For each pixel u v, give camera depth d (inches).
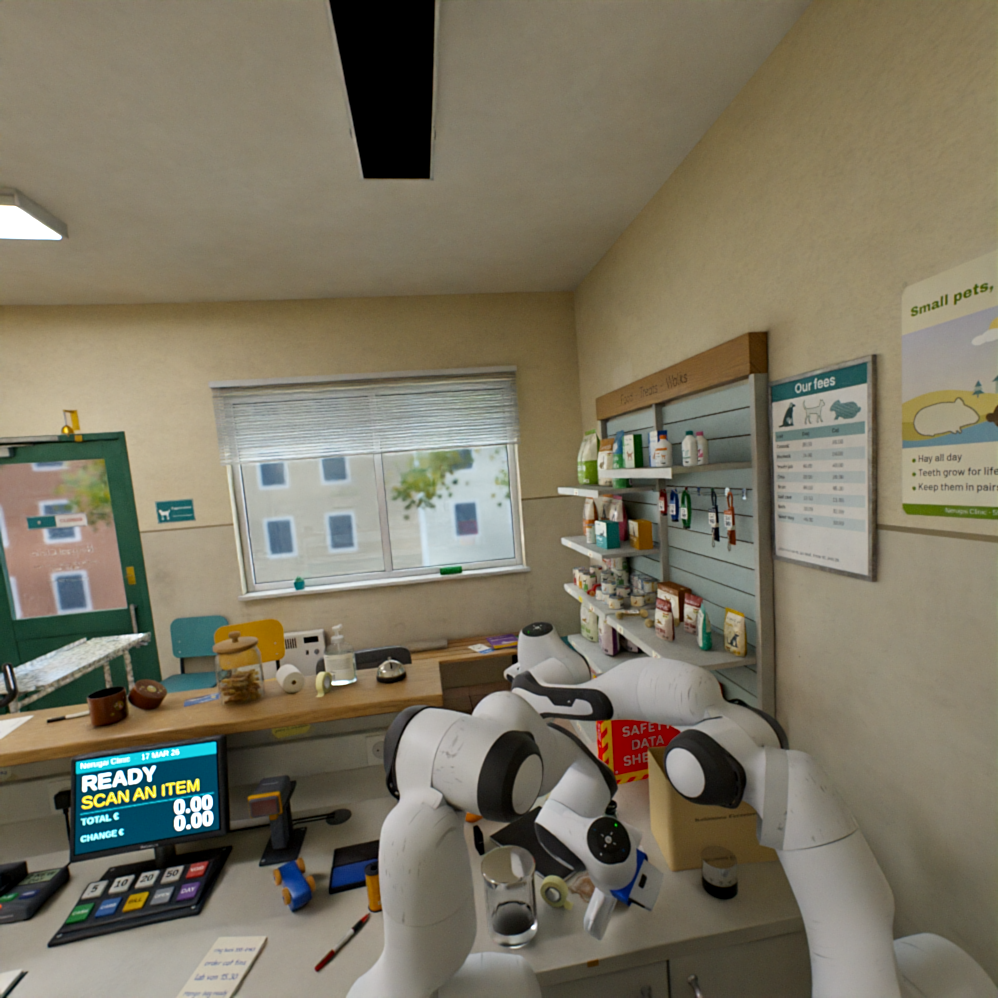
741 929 40.85
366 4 54.06
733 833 46.70
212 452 144.80
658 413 105.47
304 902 44.91
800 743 74.48
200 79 65.76
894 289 53.98
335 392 151.79
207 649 145.64
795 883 27.74
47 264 113.11
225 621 146.03
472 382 152.45
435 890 23.70
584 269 138.92
